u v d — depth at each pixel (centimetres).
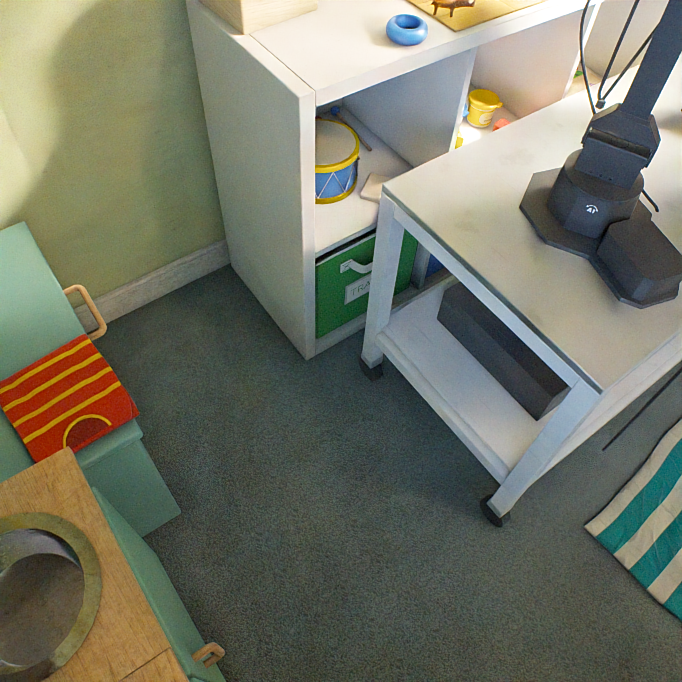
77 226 127.7
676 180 100.7
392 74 95.2
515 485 108.4
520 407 118.4
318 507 127.9
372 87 132.3
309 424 139.0
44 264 108.0
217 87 111.3
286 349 150.5
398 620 115.5
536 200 94.8
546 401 110.6
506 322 87.3
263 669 109.6
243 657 110.7
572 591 119.5
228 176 130.6
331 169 118.8
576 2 110.3
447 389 120.2
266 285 145.9
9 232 112.3
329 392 144.0
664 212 95.9
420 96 120.2
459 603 117.6
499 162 101.1
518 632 114.8
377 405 142.4
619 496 130.2
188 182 138.0
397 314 130.5
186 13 108.5
